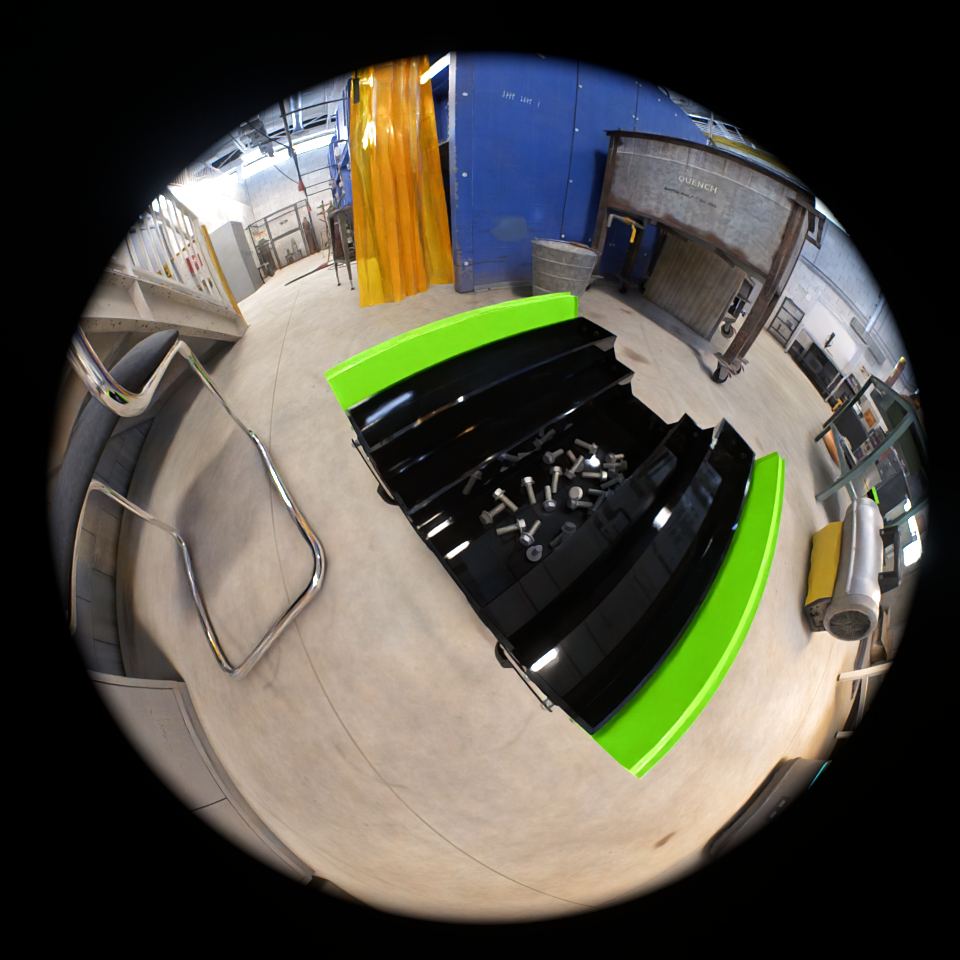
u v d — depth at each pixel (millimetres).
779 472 225
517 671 218
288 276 2304
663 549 266
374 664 331
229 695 223
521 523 434
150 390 79
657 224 496
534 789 212
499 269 938
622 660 207
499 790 214
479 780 227
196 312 508
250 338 997
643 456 538
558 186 557
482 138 274
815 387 1714
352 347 754
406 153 600
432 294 984
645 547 224
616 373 490
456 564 421
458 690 320
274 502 464
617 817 134
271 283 2392
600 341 406
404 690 314
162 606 264
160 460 535
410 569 415
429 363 367
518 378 347
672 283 976
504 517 463
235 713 203
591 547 325
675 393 674
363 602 382
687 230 406
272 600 361
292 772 165
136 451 536
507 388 350
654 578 250
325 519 452
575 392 475
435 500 309
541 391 471
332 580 396
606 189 504
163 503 432
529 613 286
